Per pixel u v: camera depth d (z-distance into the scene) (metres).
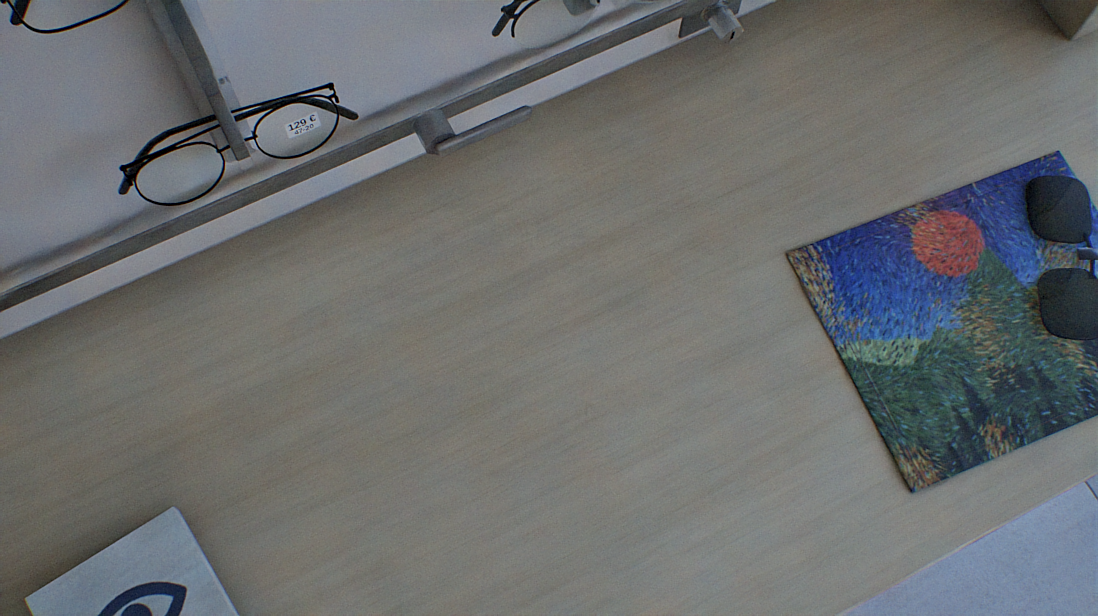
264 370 0.780
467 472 0.757
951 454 0.764
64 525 0.740
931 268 0.812
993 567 1.583
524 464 0.759
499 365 0.784
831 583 0.735
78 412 0.767
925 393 0.779
